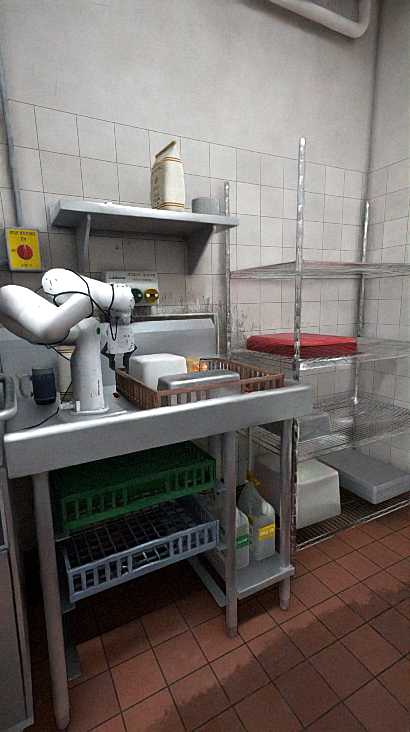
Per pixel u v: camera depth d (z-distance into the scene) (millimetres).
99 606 1552
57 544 1351
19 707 968
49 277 943
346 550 1854
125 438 1014
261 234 2010
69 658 1163
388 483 2010
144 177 1674
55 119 1481
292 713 1148
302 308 2226
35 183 1480
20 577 1036
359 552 1839
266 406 1233
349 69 2118
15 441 885
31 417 1240
